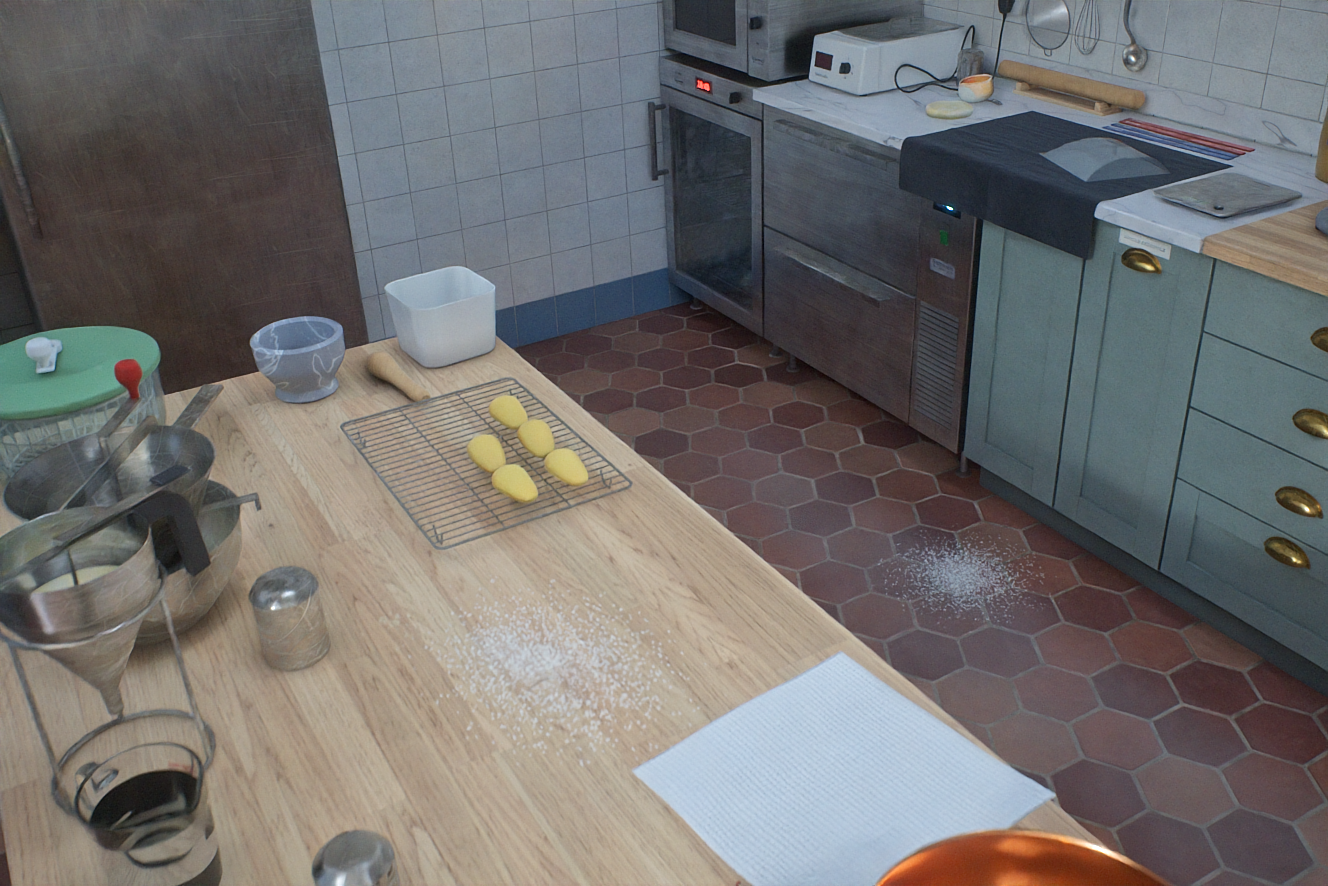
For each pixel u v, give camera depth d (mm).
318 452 1807
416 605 1472
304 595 1345
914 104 3372
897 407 3469
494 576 1517
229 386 2011
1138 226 2535
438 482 1719
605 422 3774
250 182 2879
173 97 2723
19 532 1166
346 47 3583
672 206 4286
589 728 1275
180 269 2878
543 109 3969
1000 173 2826
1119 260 2662
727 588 1477
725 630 1407
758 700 1300
